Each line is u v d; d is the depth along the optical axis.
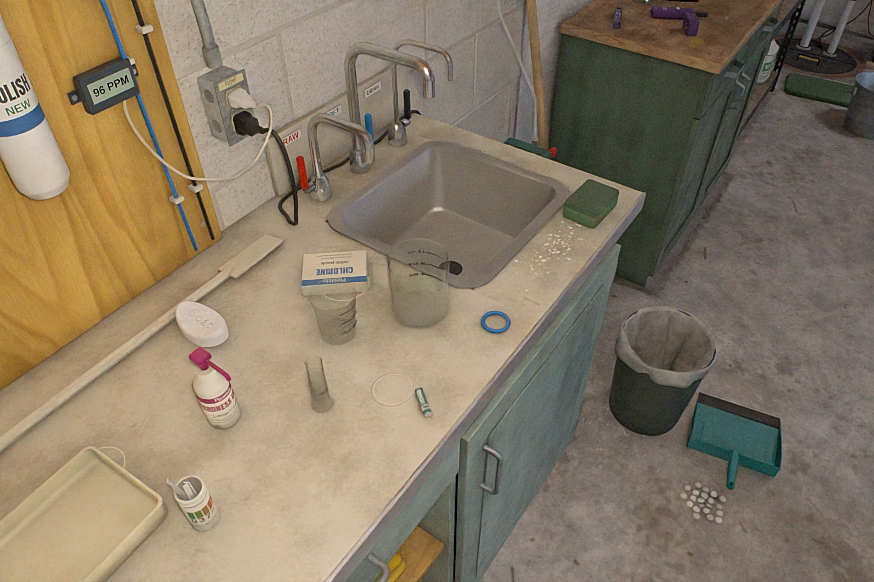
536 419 1.250
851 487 1.706
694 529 1.627
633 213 1.162
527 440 1.260
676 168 1.940
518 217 1.287
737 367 2.015
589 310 1.250
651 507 1.673
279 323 0.945
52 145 0.710
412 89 1.413
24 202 0.779
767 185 2.750
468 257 1.287
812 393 1.938
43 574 0.669
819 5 3.644
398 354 0.902
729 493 1.699
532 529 1.632
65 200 0.824
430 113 1.514
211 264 1.041
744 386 1.960
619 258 2.272
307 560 0.689
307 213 1.140
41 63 0.729
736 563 1.561
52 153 0.711
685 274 2.333
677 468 1.757
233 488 0.751
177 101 0.905
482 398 0.853
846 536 1.605
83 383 0.850
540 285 1.003
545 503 1.685
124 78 0.804
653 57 1.781
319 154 1.119
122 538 0.701
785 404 1.910
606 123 1.991
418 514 0.886
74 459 0.745
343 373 0.877
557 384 1.280
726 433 1.833
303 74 1.122
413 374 0.876
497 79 1.717
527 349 0.938
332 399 0.845
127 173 0.885
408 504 0.834
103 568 0.657
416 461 0.778
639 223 2.136
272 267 1.036
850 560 1.559
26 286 0.825
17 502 0.734
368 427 0.814
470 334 0.929
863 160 2.905
